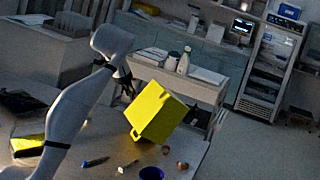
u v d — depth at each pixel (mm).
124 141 1425
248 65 4062
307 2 4595
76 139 1328
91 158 1246
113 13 4150
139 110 1472
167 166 1354
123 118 1611
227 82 2667
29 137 1185
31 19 2622
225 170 2881
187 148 1539
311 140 4181
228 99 4205
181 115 1496
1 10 3920
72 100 753
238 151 3284
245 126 3925
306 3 4597
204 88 2422
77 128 758
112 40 838
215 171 2816
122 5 4310
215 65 4166
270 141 3753
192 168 1398
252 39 4707
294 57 4012
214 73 2817
